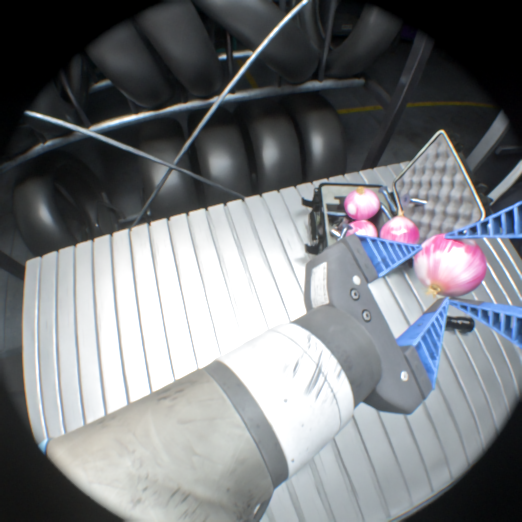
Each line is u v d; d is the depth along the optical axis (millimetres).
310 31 885
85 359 467
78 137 672
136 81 515
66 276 541
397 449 411
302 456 91
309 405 95
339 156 1013
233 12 444
